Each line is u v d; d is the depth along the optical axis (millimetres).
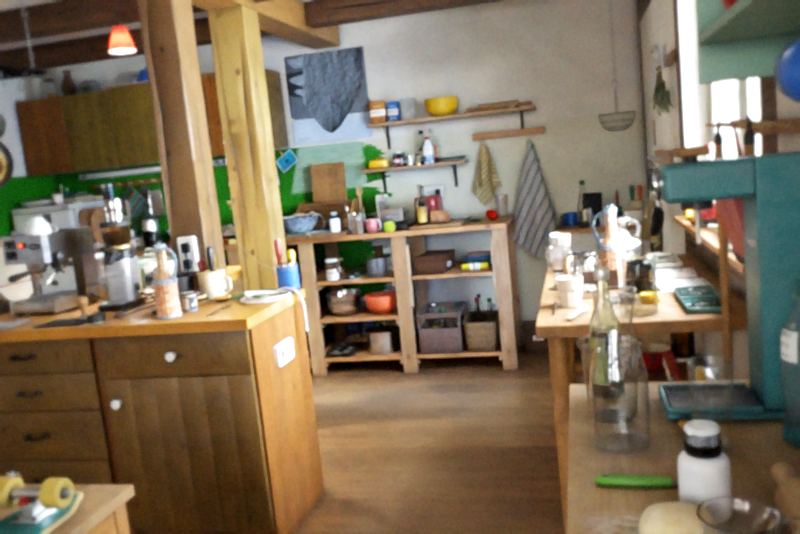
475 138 5200
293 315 3052
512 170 5195
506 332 4760
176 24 3125
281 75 5462
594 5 4911
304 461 3062
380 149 5382
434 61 5199
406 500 3099
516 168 5187
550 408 4015
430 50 5194
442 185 5314
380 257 5043
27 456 2943
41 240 3061
